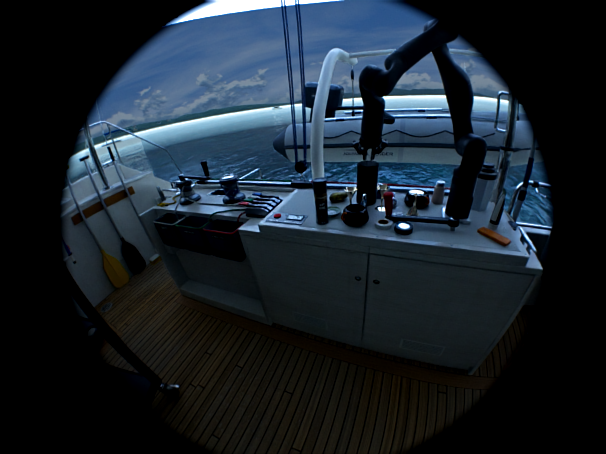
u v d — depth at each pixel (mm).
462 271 752
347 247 890
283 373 1199
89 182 2220
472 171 742
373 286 949
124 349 847
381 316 1031
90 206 1644
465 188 780
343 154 2085
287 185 1460
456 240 756
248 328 1485
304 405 1041
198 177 1355
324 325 1233
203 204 1424
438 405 942
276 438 911
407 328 1011
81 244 1600
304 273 1071
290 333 1425
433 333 966
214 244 1232
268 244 1057
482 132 1568
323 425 950
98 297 1762
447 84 638
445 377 1058
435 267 787
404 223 851
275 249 1057
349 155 2074
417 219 852
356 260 908
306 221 989
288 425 962
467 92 618
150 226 1479
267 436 921
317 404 1039
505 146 866
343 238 878
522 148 1482
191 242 1321
